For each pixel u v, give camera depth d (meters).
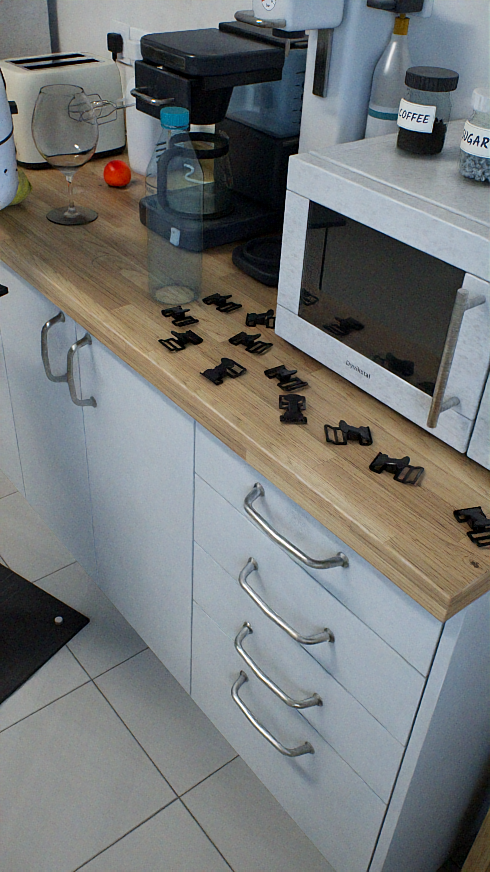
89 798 1.506
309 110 1.255
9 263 1.377
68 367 1.319
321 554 0.989
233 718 1.391
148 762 1.571
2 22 1.967
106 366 1.302
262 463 0.949
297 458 0.926
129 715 1.654
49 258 1.330
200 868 1.414
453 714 0.977
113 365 1.279
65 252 1.353
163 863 1.417
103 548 1.622
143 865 1.413
